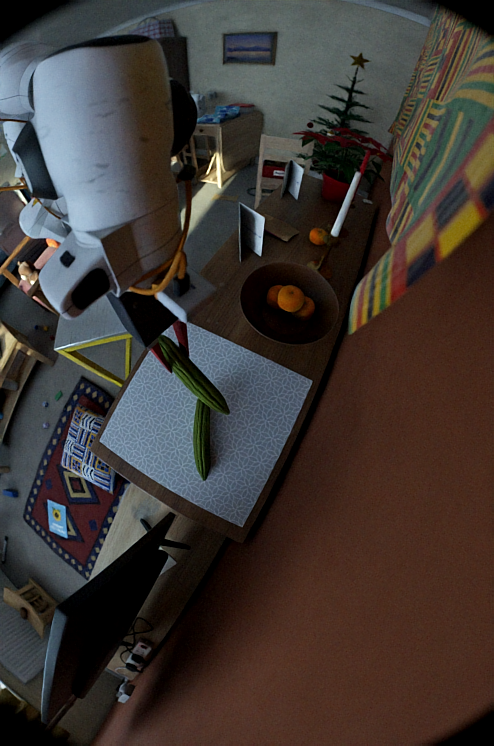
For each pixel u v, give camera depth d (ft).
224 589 1.252
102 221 0.345
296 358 1.835
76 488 3.630
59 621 0.356
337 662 0.203
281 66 2.894
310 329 1.813
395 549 0.340
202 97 3.686
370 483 0.588
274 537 1.081
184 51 2.406
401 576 0.273
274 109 4.689
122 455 1.550
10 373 3.765
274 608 0.576
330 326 1.669
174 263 0.433
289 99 4.134
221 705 0.225
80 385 4.266
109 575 0.795
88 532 3.363
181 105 0.356
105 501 3.619
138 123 0.208
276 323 1.860
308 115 4.542
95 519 3.476
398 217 0.486
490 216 0.334
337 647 0.243
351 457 0.801
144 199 0.357
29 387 4.197
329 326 1.680
